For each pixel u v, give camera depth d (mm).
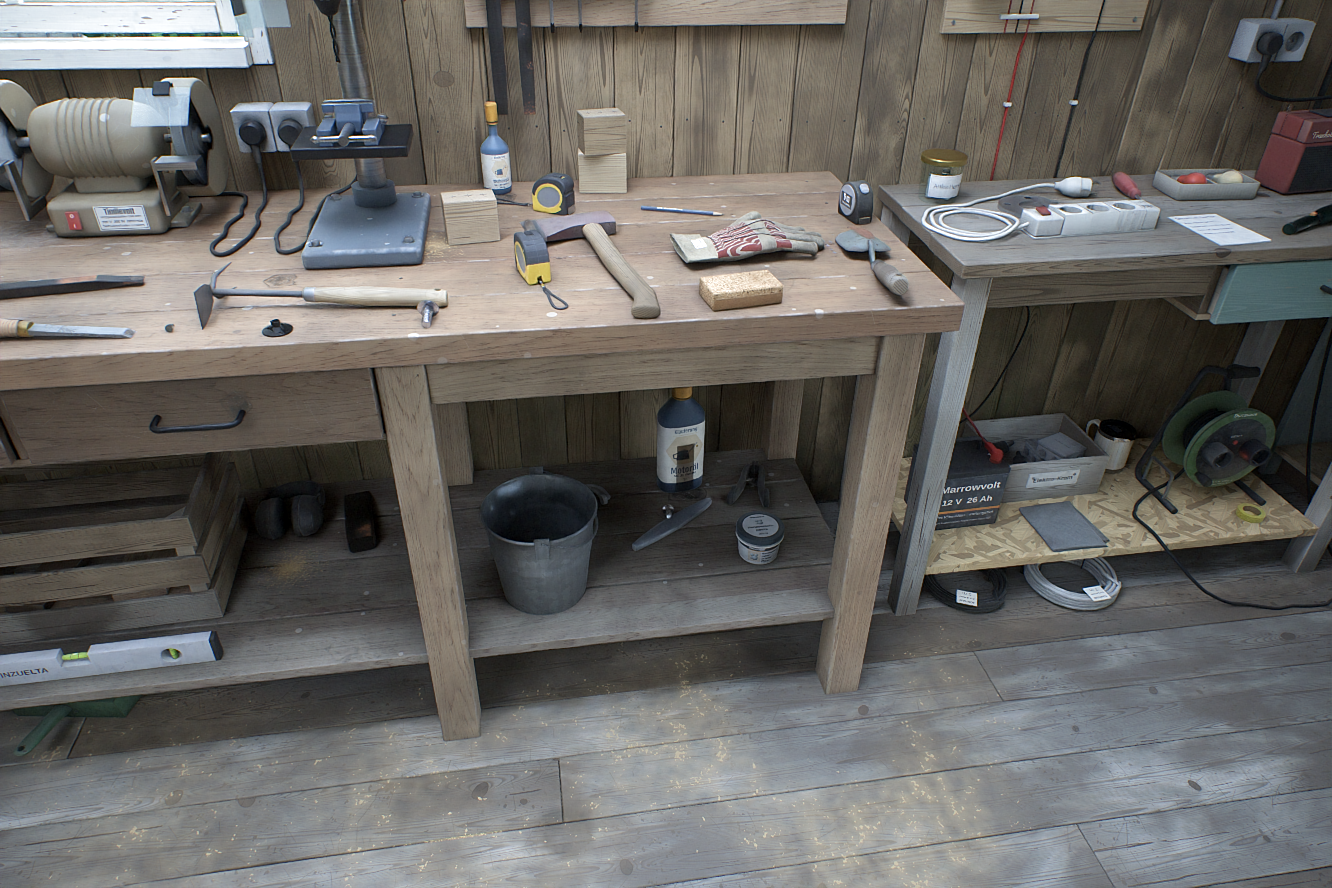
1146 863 1554
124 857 1532
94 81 1579
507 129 1734
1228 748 1755
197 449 1290
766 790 1658
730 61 1732
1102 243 1640
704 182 1802
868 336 1348
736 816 1613
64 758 1694
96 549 1556
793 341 1332
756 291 1309
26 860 1526
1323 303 1725
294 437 1305
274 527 1831
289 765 1686
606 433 2153
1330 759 1739
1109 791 1670
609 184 1726
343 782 1658
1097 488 2196
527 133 1744
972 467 2005
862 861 1546
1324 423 2455
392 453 1364
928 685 1871
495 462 2147
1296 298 1708
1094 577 2158
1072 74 1857
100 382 1192
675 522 1930
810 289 1378
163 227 1509
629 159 1804
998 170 1947
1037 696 1854
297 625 1681
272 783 1654
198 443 1285
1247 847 1583
